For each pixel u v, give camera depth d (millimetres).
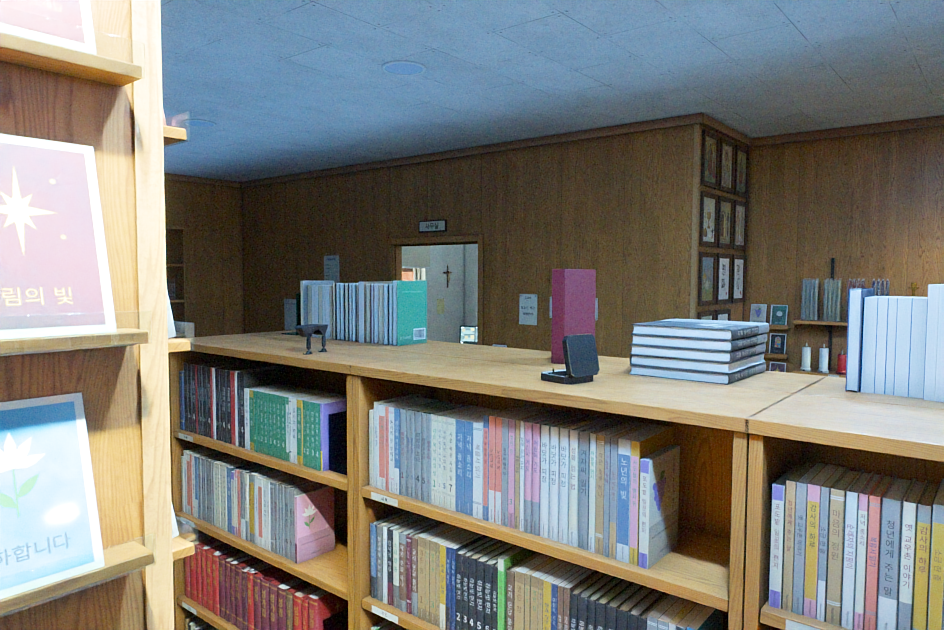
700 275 3870
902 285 3961
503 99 3478
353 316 2171
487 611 1419
